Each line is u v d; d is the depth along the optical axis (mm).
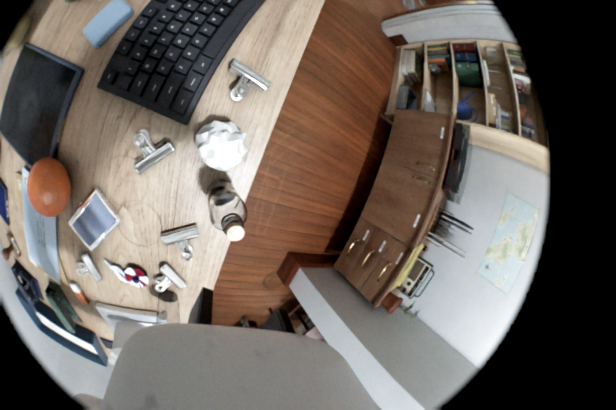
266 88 214
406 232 826
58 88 111
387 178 1061
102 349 220
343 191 1339
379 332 614
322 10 895
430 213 709
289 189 1166
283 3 193
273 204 1157
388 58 1190
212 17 158
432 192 729
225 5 160
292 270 1198
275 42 210
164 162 208
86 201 168
